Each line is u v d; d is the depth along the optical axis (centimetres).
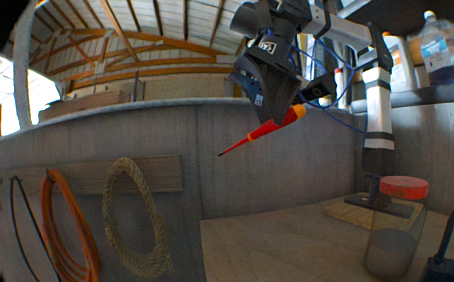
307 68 100.0
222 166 46.7
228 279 20.8
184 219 44.6
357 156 60.3
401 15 37.6
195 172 44.7
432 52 25.5
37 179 25.7
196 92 323.9
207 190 46.0
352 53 37.9
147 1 187.1
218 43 324.0
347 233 30.8
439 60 24.0
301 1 24.8
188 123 43.0
